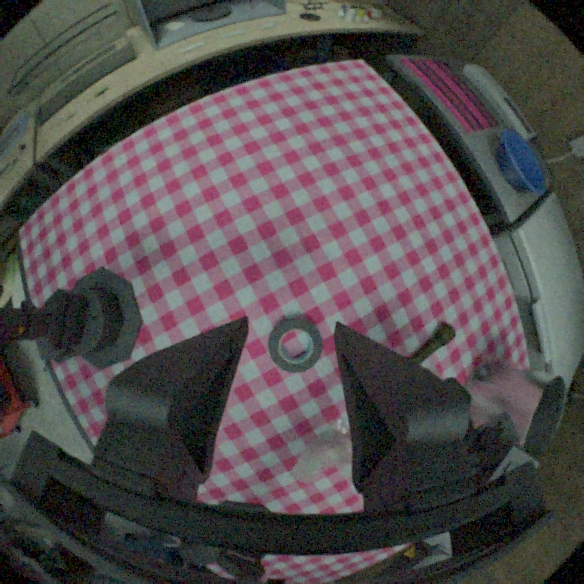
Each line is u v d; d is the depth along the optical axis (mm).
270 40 629
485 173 582
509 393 391
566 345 587
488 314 558
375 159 553
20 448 1115
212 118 528
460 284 554
